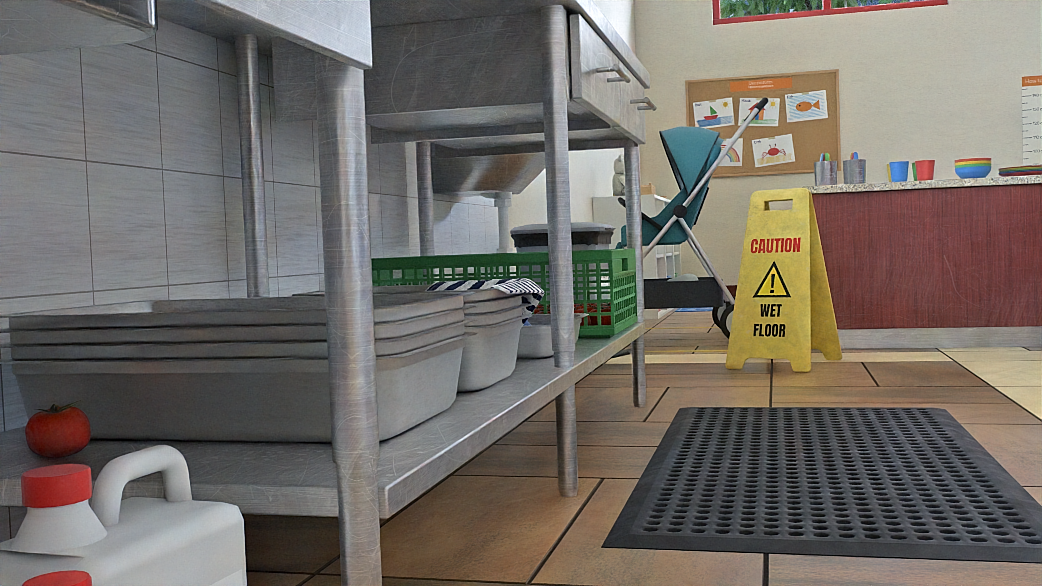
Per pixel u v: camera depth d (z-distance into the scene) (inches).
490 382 60.79
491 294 59.37
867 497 66.10
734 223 310.34
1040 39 287.51
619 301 94.83
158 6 65.81
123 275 64.65
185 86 72.03
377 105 74.36
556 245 69.95
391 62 73.94
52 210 58.44
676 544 58.18
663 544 58.32
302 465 40.81
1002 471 72.93
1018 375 121.74
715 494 68.33
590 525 63.46
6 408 54.58
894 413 96.65
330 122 34.64
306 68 75.56
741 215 309.72
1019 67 289.16
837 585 50.94
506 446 89.69
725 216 310.88
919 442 82.84
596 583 52.56
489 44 72.11
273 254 84.01
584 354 78.36
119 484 31.76
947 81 293.90
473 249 139.61
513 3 68.50
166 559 30.56
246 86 75.01
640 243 107.54
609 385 126.00
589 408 108.85
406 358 45.24
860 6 300.47
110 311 56.46
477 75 72.44
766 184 307.50
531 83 71.52
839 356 142.53
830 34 300.98
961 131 293.65
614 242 233.08
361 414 35.11
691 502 66.46
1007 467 74.87
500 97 72.11
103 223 62.85
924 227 152.08
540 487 73.96
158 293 68.26
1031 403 101.91
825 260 155.72
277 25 27.64
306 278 89.80
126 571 28.99
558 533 61.96
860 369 132.39
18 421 55.41
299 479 38.28
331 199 34.79
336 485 37.10
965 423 92.59
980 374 123.76
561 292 70.04
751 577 52.61
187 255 71.73
